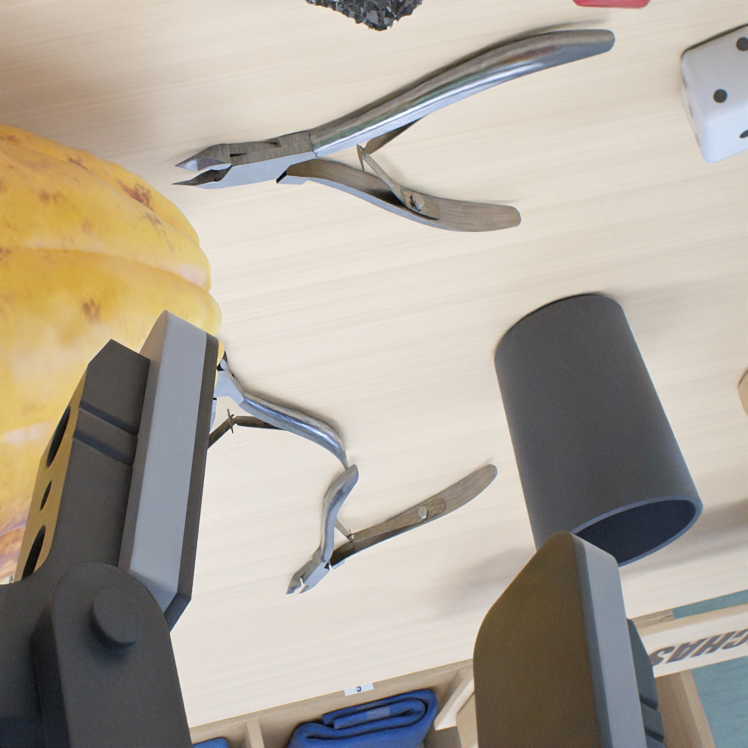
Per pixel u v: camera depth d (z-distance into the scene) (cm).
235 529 53.5
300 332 42.3
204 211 36.0
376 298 41.7
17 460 26.3
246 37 31.0
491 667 17.9
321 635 66.5
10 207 26.7
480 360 46.7
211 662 65.9
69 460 14.5
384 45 32.3
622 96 36.2
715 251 44.4
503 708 17.3
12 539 27.6
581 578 16.8
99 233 27.9
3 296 26.0
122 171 30.3
